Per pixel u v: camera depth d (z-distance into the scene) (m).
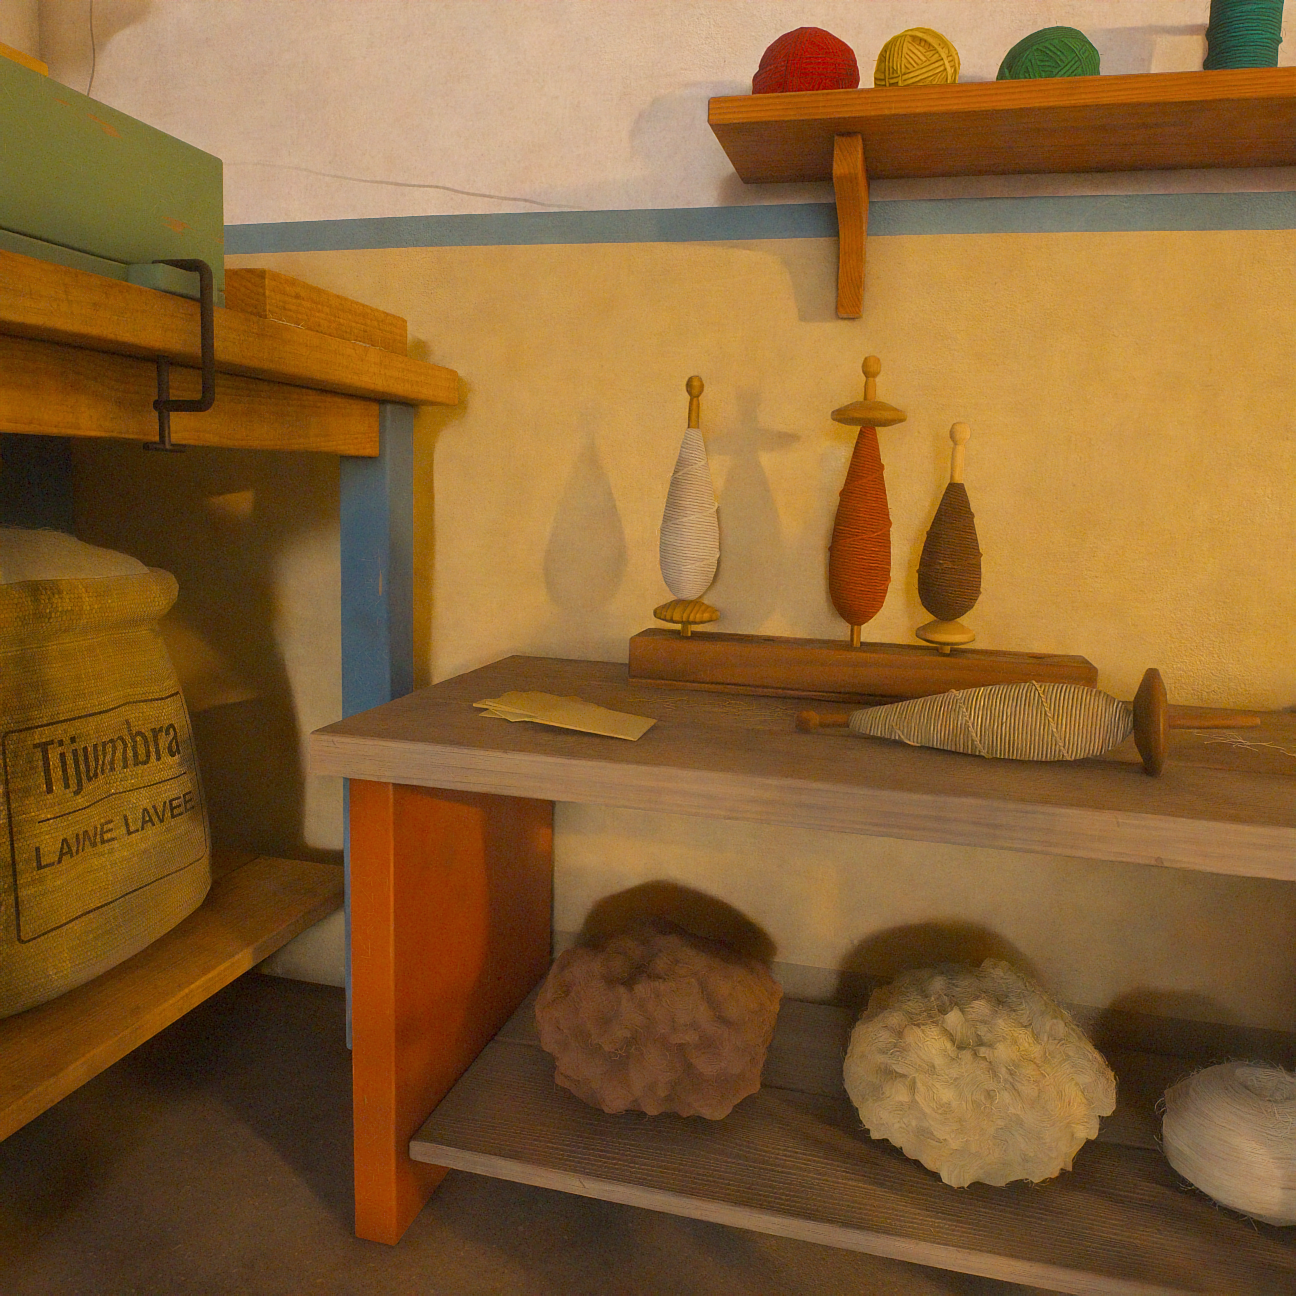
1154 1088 1.030
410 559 1.173
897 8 1.051
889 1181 0.879
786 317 1.119
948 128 0.914
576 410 1.191
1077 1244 0.809
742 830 1.208
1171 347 1.029
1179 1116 0.874
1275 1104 0.843
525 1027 1.114
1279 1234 0.824
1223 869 0.668
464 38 1.168
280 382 0.935
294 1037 1.249
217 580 1.342
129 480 1.357
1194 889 1.089
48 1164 1.000
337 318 0.995
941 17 1.042
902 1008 0.943
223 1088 1.139
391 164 1.209
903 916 1.173
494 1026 1.103
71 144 0.664
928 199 1.068
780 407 1.133
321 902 1.156
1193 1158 0.853
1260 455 1.021
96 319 0.658
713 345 1.143
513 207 1.179
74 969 0.903
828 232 1.098
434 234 1.206
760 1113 0.972
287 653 1.330
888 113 0.888
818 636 1.155
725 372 1.143
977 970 1.012
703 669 1.039
